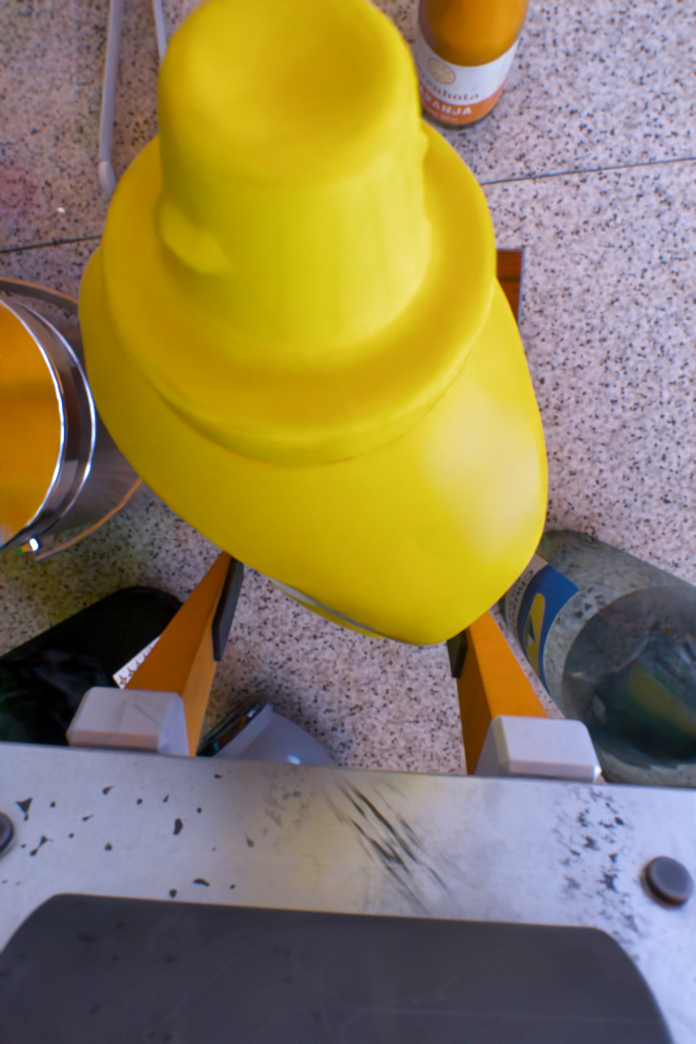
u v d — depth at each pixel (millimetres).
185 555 433
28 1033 54
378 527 79
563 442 406
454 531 84
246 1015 56
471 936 67
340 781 93
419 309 60
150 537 433
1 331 265
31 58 398
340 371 59
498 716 114
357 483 73
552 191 387
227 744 384
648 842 88
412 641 100
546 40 376
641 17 370
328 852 84
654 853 87
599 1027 57
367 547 80
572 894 81
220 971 60
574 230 389
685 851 87
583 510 411
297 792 91
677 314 391
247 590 434
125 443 80
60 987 57
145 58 393
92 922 64
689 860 86
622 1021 58
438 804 91
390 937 66
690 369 395
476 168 388
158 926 65
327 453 64
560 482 410
